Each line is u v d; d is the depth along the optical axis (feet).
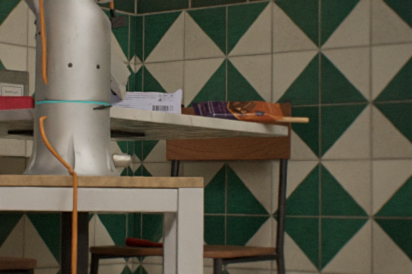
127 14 11.555
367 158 9.999
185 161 11.164
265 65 10.688
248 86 10.785
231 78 10.906
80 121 6.061
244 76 10.819
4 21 10.154
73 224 5.541
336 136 10.194
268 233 10.548
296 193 10.400
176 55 11.313
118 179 5.653
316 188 10.281
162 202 5.657
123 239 11.367
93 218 11.015
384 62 9.961
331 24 10.298
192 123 7.752
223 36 10.992
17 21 10.285
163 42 11.420
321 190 10.249
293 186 10.423
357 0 10.158
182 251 5.636
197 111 8.461
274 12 10.667
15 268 7.244
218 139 10.596
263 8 10.742
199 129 8.096
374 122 9.981
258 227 10.617
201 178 5.665
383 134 9.922
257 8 10.782
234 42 10.913
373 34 10.041
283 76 10.563
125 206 5.650
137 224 11.466
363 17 10.112
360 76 10.091
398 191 9.803
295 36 10.515
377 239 9.891
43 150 6.085
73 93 6.067
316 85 10.350
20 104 7.919
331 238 10.157
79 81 6.076
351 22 10.179
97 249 9.521
